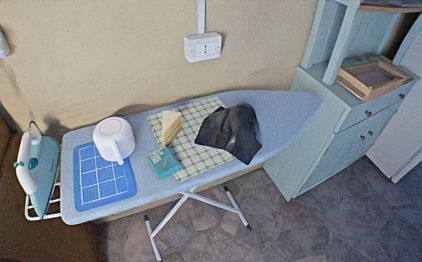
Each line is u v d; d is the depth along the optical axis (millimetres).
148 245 1188
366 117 990
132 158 624
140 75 736
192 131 711
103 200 516
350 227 1241
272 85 1058
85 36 571
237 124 629
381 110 1068
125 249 1157
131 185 554
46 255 575
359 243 1150
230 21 738
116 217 1284
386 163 1475
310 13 850
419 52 1076
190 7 649
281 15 803
